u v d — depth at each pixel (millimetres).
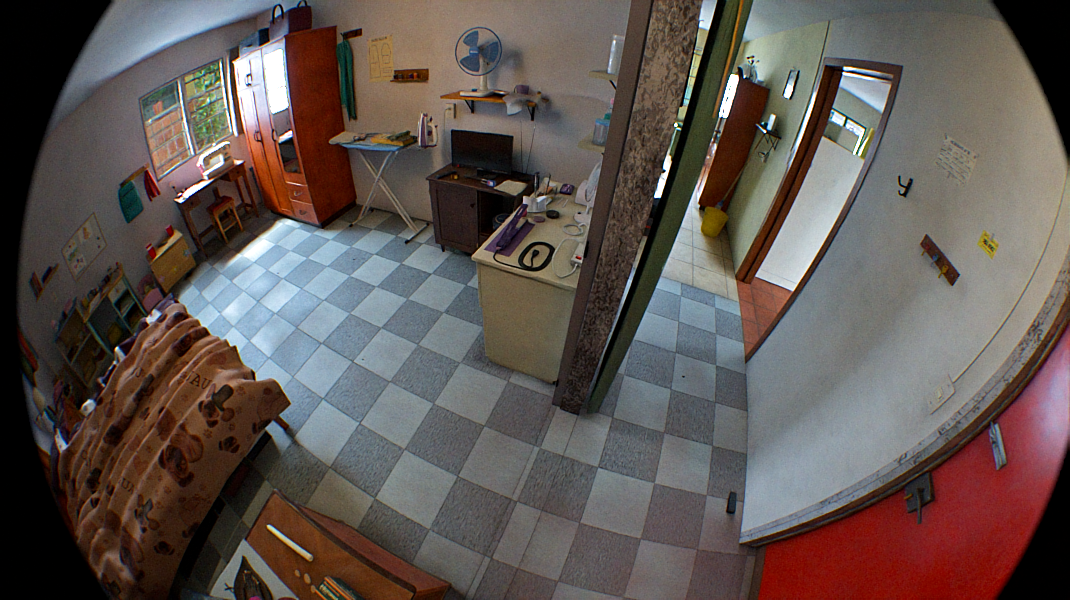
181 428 732
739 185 3270
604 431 1635
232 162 2220
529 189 2185
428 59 1851
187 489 640
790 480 1072
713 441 1618
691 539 1220
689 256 2914
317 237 2580
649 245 1089
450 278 2351
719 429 1674
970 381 339
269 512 536
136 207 1221
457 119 2089
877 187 928
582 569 1117
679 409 1761
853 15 821
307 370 1635
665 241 920
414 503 1246
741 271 2679
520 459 1484
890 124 781
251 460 1152
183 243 1860
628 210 877
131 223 1261
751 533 1134
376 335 1904
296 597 397
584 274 1090
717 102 627
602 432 1630
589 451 1547
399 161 2537
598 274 1055
